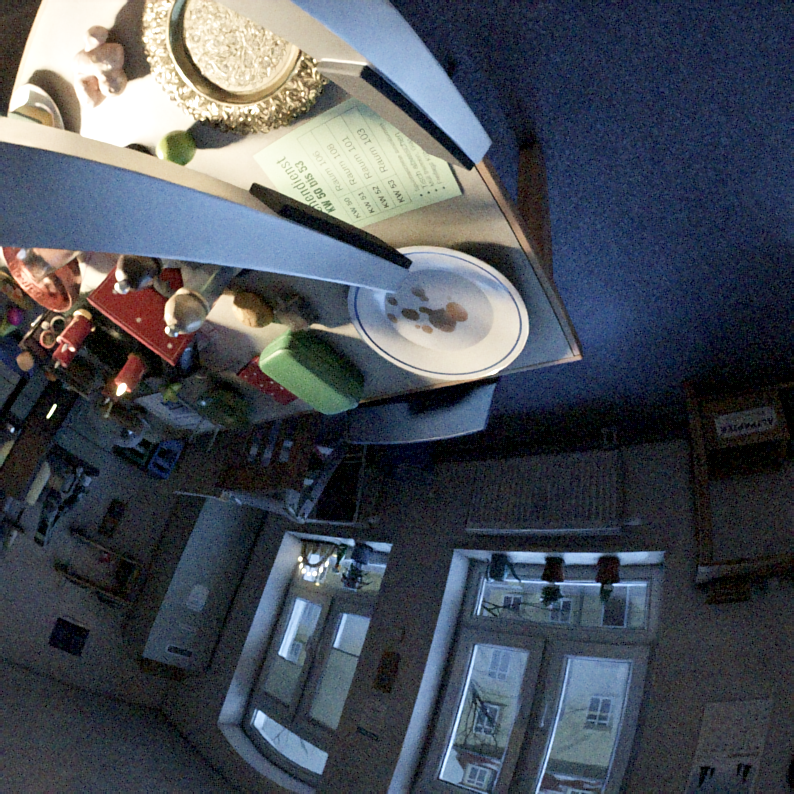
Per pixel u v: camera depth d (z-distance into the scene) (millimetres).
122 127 410
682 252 1010
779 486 1201
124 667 2560
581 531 1665
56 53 302
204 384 996
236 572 3064
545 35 668
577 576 1824
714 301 1092
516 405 1941
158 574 2800
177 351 575
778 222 767
